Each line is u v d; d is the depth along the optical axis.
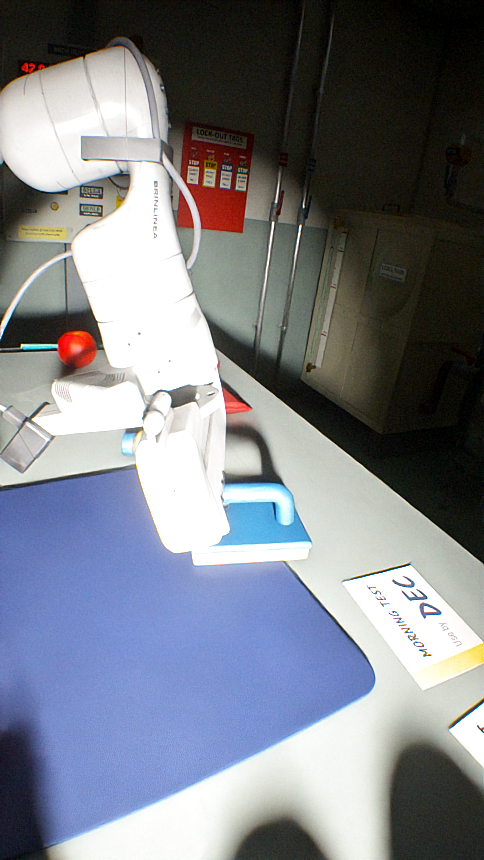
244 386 0.764
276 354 2.965
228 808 0.218
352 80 2.347
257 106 2.210
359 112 2.454
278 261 2.670
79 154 0.247
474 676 0.309
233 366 0.851
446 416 2.603
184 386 0.374
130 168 0.260
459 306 2.240
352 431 2.801
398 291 2.191
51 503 0.418
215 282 2.557
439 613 0.360
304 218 2.518
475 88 2.350
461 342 2.361
